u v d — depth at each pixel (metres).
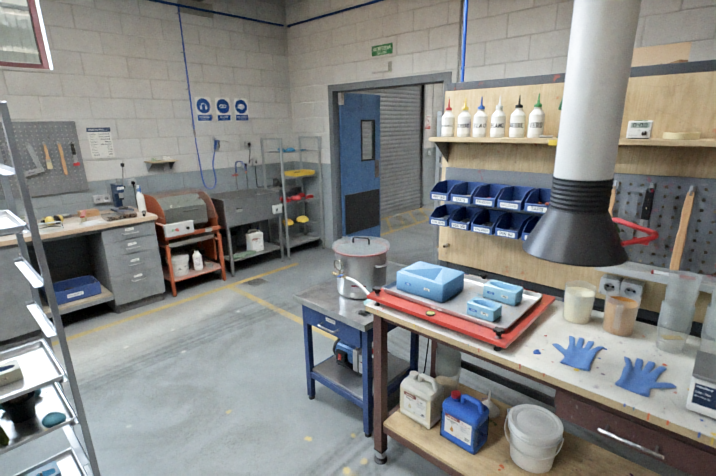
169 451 2.196
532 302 1.736
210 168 4.903
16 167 1.340
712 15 2.596
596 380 1.292
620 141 1.447
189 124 4.622
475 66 3.723
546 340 1.532
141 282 3.883
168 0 4.232
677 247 1.473
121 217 3.664
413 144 7.791
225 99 4.880
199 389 2.709
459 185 1.986
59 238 3.346
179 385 2.755
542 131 1.687
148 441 2.269
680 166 1.479
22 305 3.232
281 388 2.704
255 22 4.991
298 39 5.219
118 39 3.965
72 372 1.573
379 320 1.857
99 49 3.866
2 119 1.294
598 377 1.307
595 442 2.204
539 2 3.250
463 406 1.835
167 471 2.069
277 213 4.938
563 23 3.168
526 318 1.600
